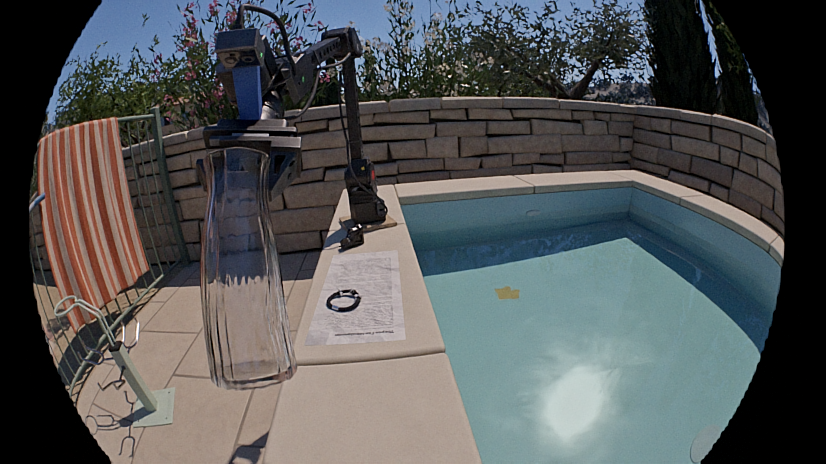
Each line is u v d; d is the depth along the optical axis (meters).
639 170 2.145
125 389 0.858
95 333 1.159
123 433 0.637
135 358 1.054
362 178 0.917
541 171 2.132
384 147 1.977
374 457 0.293
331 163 1.972
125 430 0.657
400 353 0.462
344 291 0.622
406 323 0.530
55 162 0.740
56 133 0.719
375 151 1.977
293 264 1.976
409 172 2.102
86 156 1.018
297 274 1.847
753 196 1.029
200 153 1.839
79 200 0.962
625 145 2.131
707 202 1.020
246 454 0.723
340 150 1.951
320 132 1.921
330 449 0.303
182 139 1.771
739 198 1.164
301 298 1.586
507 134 2.081
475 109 1.946
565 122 2.042
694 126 1.474
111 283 1.173
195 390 0.947
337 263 0.768
